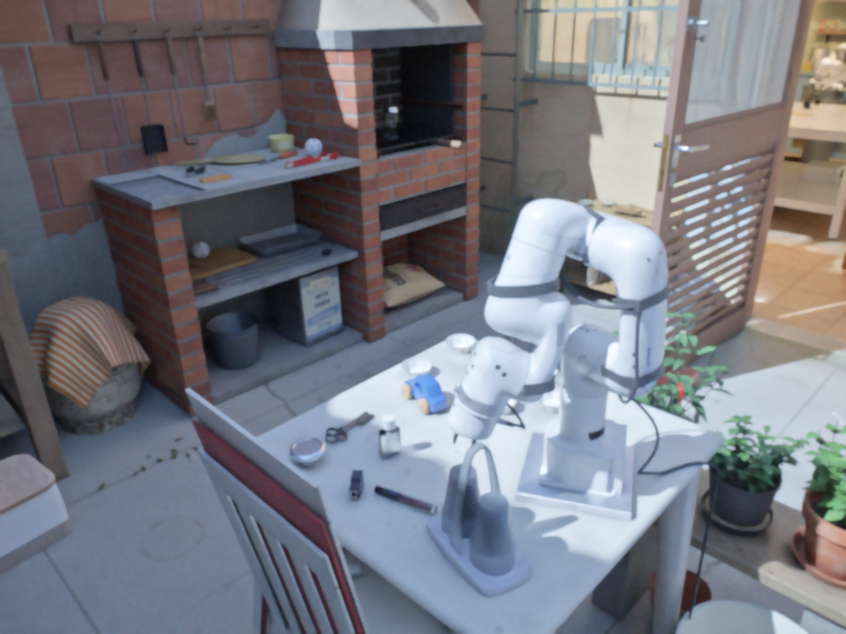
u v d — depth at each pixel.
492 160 3.912
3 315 2.061
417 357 1.633
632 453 1.236
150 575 1.931
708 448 1.274
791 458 1.418
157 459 2.432
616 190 3.619
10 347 2.101
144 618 1.794
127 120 2.685
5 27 2.313
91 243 2.713
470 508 1.026
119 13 2.555
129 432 2.602
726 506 1.447
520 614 0.932
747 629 1.442
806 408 2.651
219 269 2.848
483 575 0.979
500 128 4.048
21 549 1.980
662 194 2.369
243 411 2.722
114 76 2.606
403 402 1.446
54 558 2.002
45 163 2.520
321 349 3.110
